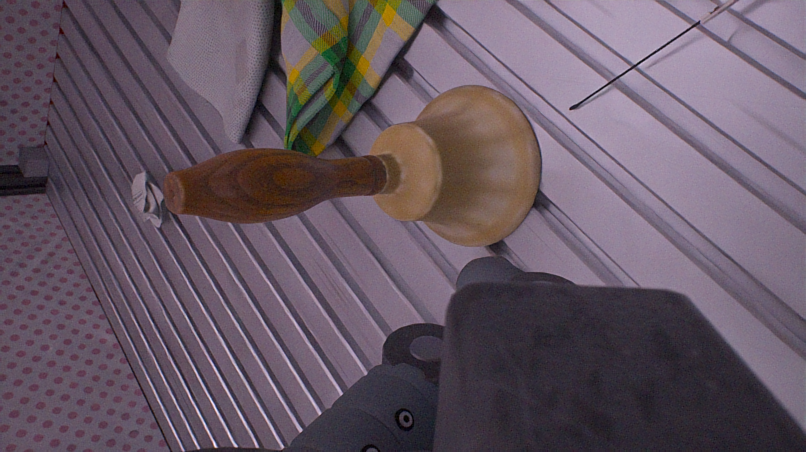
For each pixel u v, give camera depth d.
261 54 0.371
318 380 0.395
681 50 0.212
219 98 0.430
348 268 0.358
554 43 0.245
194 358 0.523
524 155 0.253
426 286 0.314
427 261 0.311
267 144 0.400
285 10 0.341
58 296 0.657
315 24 0.311
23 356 0.590
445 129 0.244
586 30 0.236
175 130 0.490
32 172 0.723
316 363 0.394
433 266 0.309
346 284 0.363
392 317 0.336
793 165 0.193
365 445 0.082
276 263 0.412
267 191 0.178
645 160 0.226
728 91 0.203
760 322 0.206
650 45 0.219
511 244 0.273
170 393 0.570
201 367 0.515
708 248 0.225
